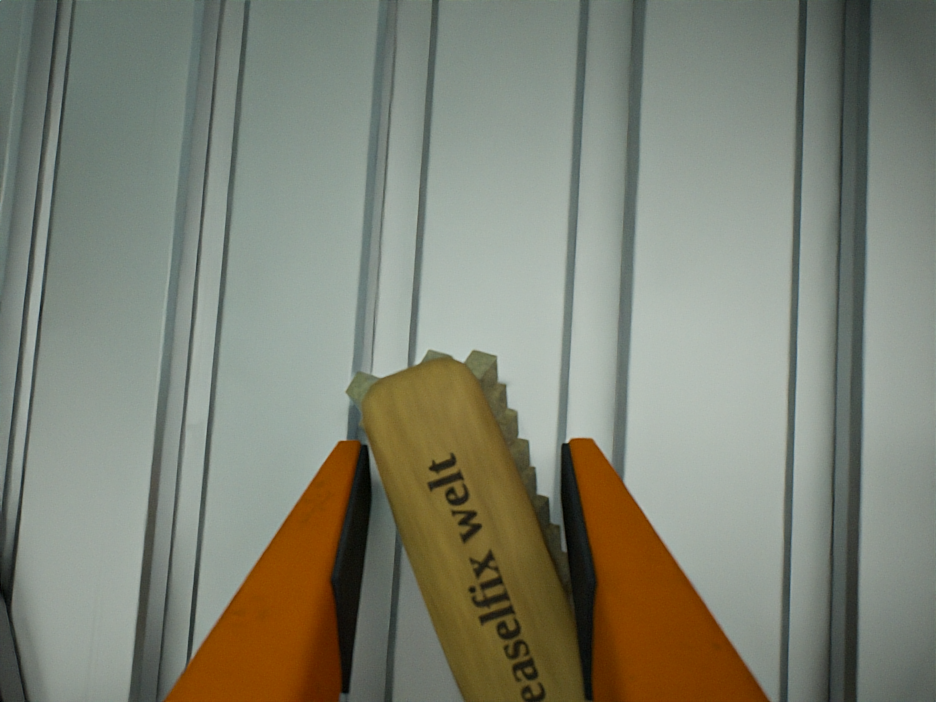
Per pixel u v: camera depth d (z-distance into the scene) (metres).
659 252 0.186
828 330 0.190
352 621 0.152
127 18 0.215
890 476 0.173
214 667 0.122
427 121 0.199
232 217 0.204
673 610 0.126
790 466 0.178
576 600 0.150
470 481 0.155
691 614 0.125
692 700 0.110
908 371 0.175
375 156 0.201
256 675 0.120
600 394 0.197
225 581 0.196
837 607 0.179
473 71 0.198
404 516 0.158
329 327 0.197
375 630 0.200
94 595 0.201
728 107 0.186
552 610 0.155
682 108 0.188
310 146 0.203
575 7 0.195
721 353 0.182
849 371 0.179
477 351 0.177
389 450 0.157
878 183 0.179
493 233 0.193
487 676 0.156
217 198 0.219
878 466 0.174
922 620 0.170
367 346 0.202
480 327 0.191
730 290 0.183
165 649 0.209
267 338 0.200
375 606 0.201
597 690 0.135
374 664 0.200
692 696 0.111
